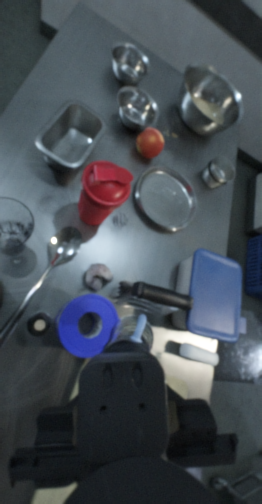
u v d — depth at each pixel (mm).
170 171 640
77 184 538
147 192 602
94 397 116
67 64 614
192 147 733
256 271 1853
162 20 1472
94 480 80
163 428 114
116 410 115
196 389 530
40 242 471
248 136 2074
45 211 491
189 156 717
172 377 500
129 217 573
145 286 389
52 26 1651
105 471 83
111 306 416
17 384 396
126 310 510
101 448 110
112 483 79
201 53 1585
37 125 534
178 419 173
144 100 650
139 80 668
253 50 1489
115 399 116
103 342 394
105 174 388
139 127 622
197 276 502
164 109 725
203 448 174
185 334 554
